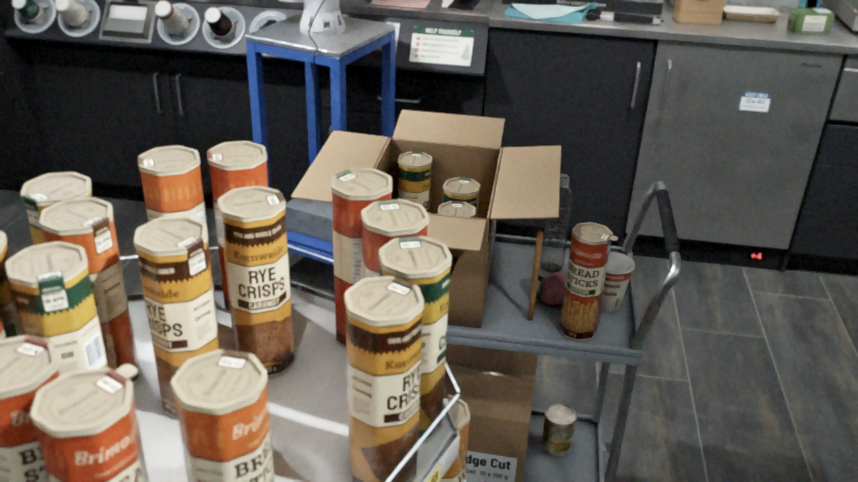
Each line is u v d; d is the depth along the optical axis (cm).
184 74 333.7
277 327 104.0
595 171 328.8
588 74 310.1
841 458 250.1
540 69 311.8
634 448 250.6
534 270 171.5
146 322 116.6
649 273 336.6
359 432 87.0
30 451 72.1
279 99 333.1
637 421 260.9
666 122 314.9
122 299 99.3
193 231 92.5
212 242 345.2
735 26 306.1
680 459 247.4
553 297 178.8
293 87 329.7
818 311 317.4
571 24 300.6
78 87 343.4
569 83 312.9
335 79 264.2
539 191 169.7
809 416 265.8
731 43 295.7
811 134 309.2
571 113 318.5
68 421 66.1
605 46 304.1
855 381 281.9
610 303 180.1
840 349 297.1
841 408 269.7
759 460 248.1
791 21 302.4
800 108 305.0
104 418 65.9
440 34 309.1
